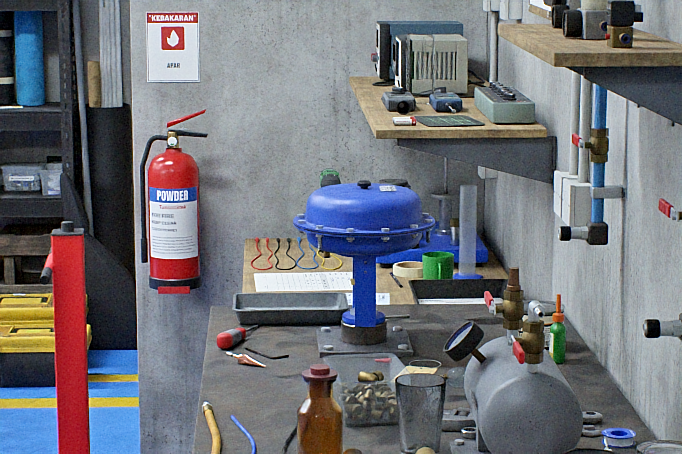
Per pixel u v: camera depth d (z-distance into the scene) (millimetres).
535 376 2467
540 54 2481
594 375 3142
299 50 4886
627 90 2418
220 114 4911
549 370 2510
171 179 4769
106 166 6684
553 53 2371
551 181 3783
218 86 4895
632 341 2993
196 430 2814
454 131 3715
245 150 4933
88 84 6705
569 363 3224
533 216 4087
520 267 4301
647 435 2788
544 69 3910
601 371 3169
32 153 6855
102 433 5583
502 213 4620
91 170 6704
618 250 3106
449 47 4316
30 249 6646
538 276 4019
